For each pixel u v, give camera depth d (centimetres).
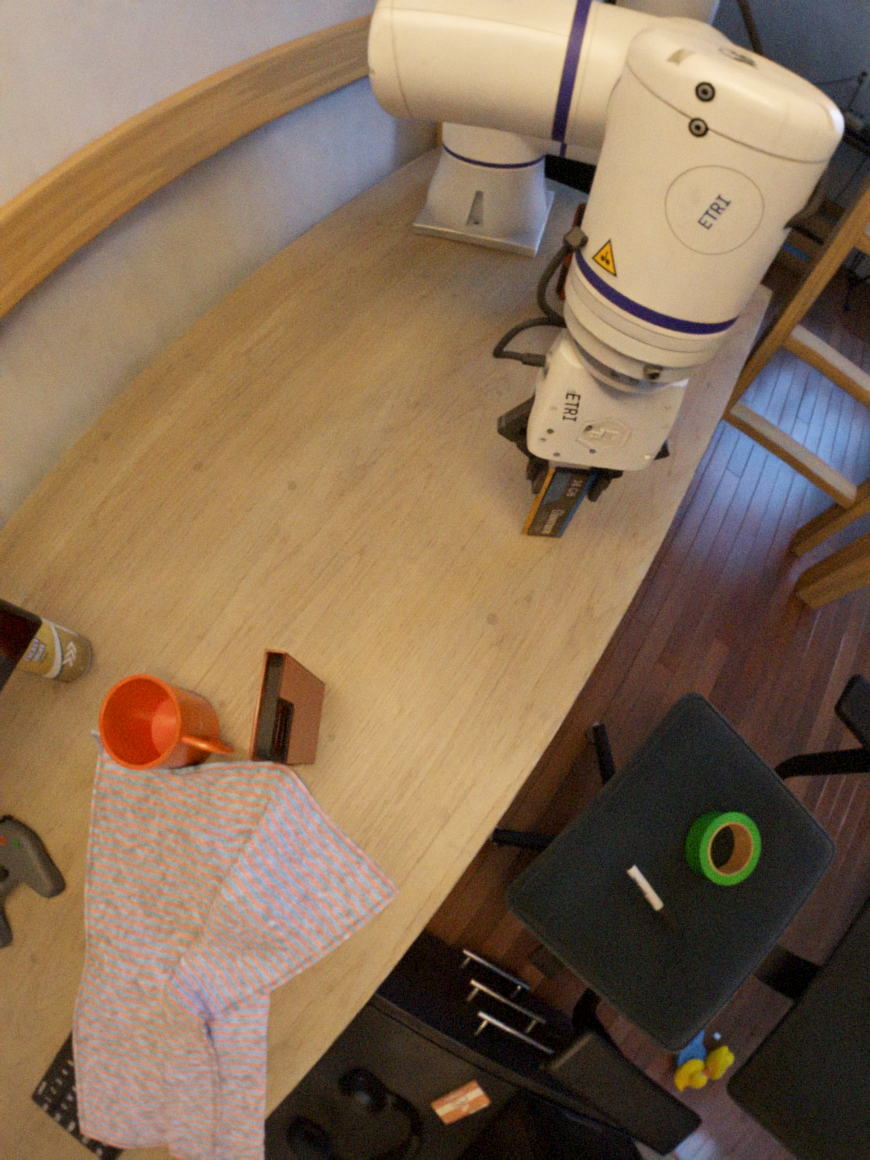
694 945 64.8
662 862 70.2
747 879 67.7
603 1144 45.3
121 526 55.9
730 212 16.1
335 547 55.0
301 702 41.1
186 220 56.8
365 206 75.0
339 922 42.9
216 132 47.0
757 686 123.4
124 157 40.2
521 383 62.2
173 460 58.7
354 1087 51.0
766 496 141.6
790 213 15.9
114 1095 33.4
